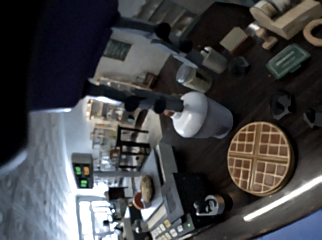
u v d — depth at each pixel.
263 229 0.366
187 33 2.834
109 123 4.197
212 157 0.495
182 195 0.401
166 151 0.588
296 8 0.244
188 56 0.095
